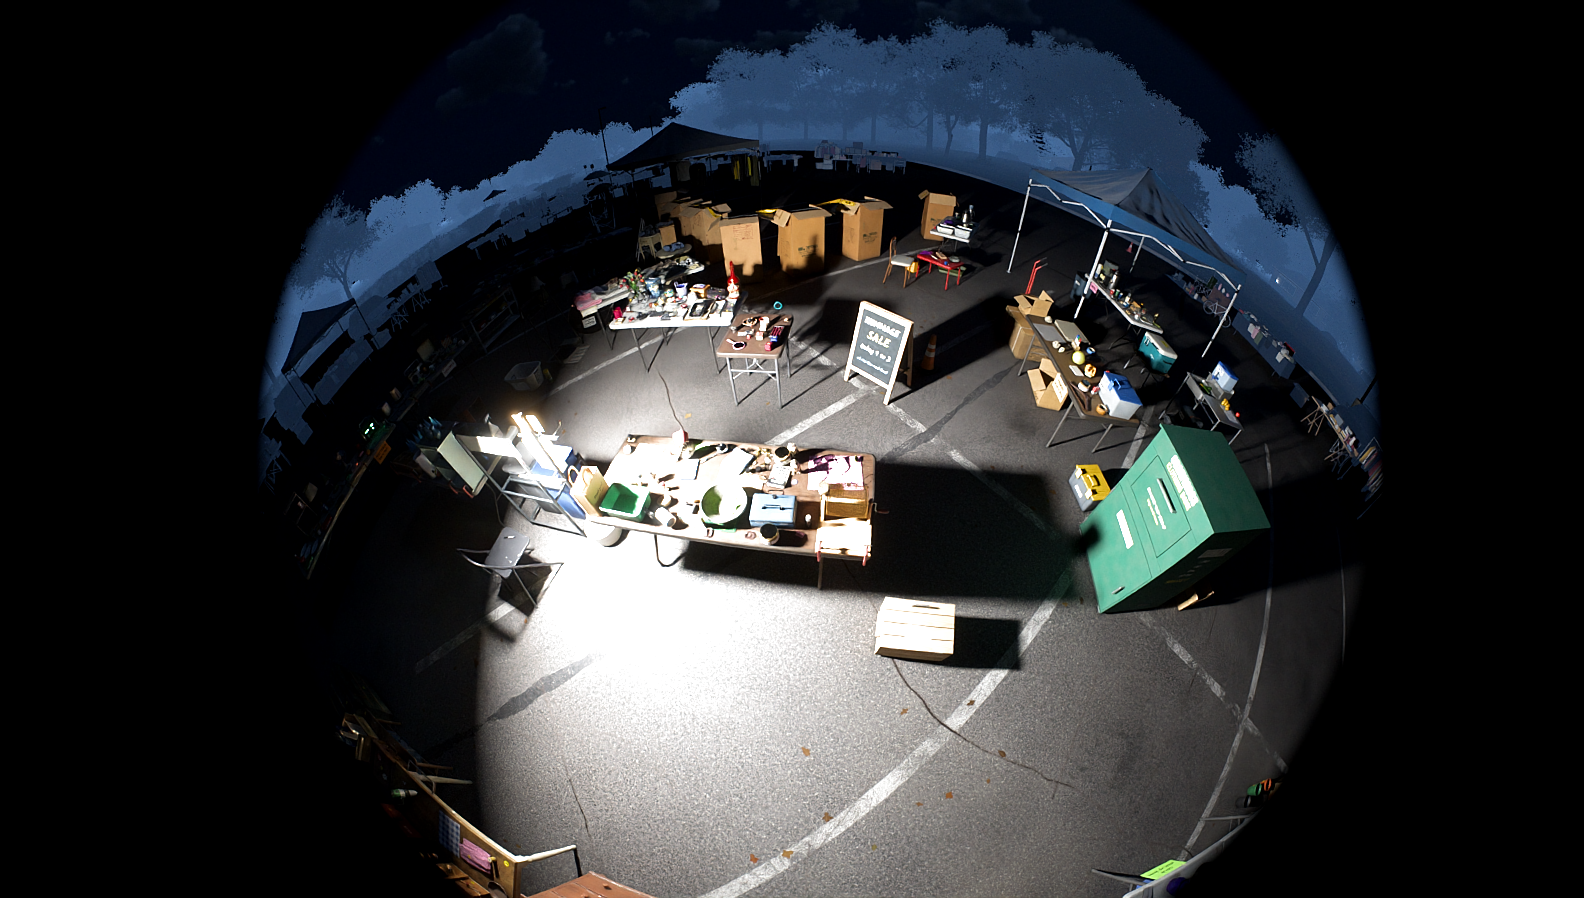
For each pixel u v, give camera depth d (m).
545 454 2.059
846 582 2.656
